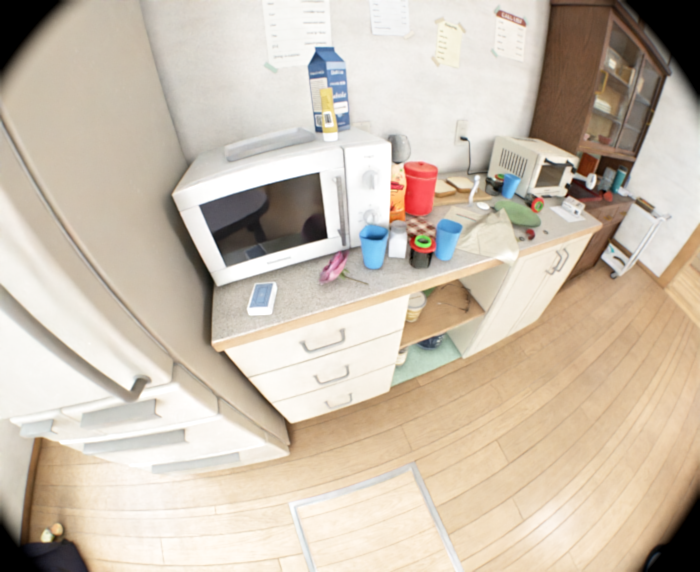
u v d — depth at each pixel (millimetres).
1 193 98
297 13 489
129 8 252
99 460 985
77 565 469
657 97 617
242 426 635
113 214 300
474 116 916
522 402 1155
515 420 1096
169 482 970
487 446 1035
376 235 633
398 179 695
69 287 196
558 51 612
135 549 672
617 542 473
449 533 781
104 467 961
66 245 193
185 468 731
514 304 1023
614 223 1257
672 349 1074
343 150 499
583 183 1222
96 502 798
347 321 673
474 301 1058
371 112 820
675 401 816
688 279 1546
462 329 1235
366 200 602
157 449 601
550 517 705
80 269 216
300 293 616
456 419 1162
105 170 277
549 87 772
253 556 752
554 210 858
